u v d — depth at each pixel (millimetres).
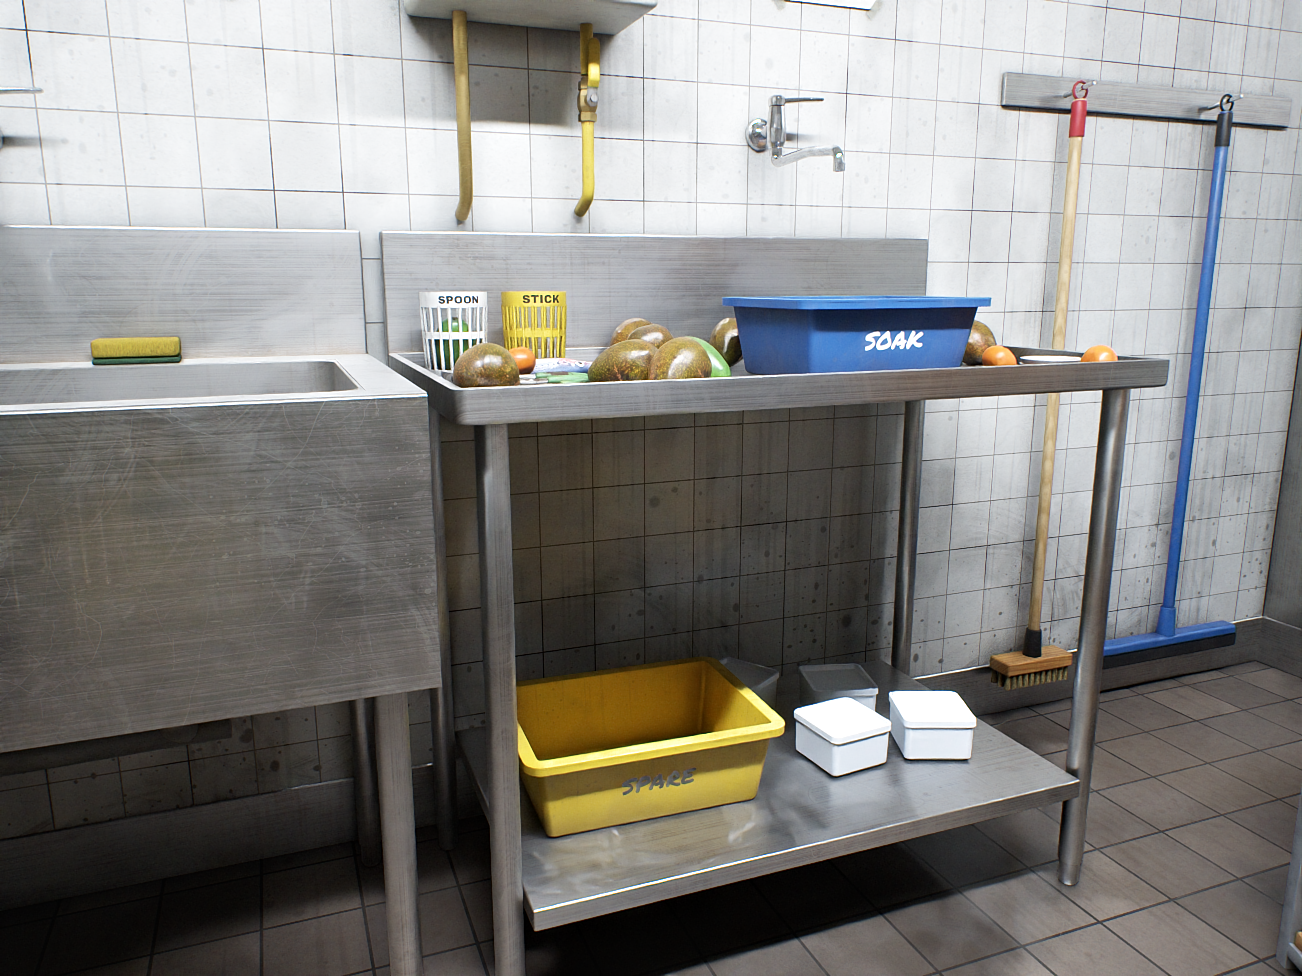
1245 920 1481
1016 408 2051
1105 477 1425
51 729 914
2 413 851
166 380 1336
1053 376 1302
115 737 1412
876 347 1391
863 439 1926
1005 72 1869
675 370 1133
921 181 1860
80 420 873
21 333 1350
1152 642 2237
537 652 1759
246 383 1373
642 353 1202
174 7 1365
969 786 1486
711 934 1452
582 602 1773
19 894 1515
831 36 1734
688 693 1640
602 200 1641
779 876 1593
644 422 1748
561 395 1057
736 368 1633
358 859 1643
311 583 975
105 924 1479
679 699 1635
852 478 1935
